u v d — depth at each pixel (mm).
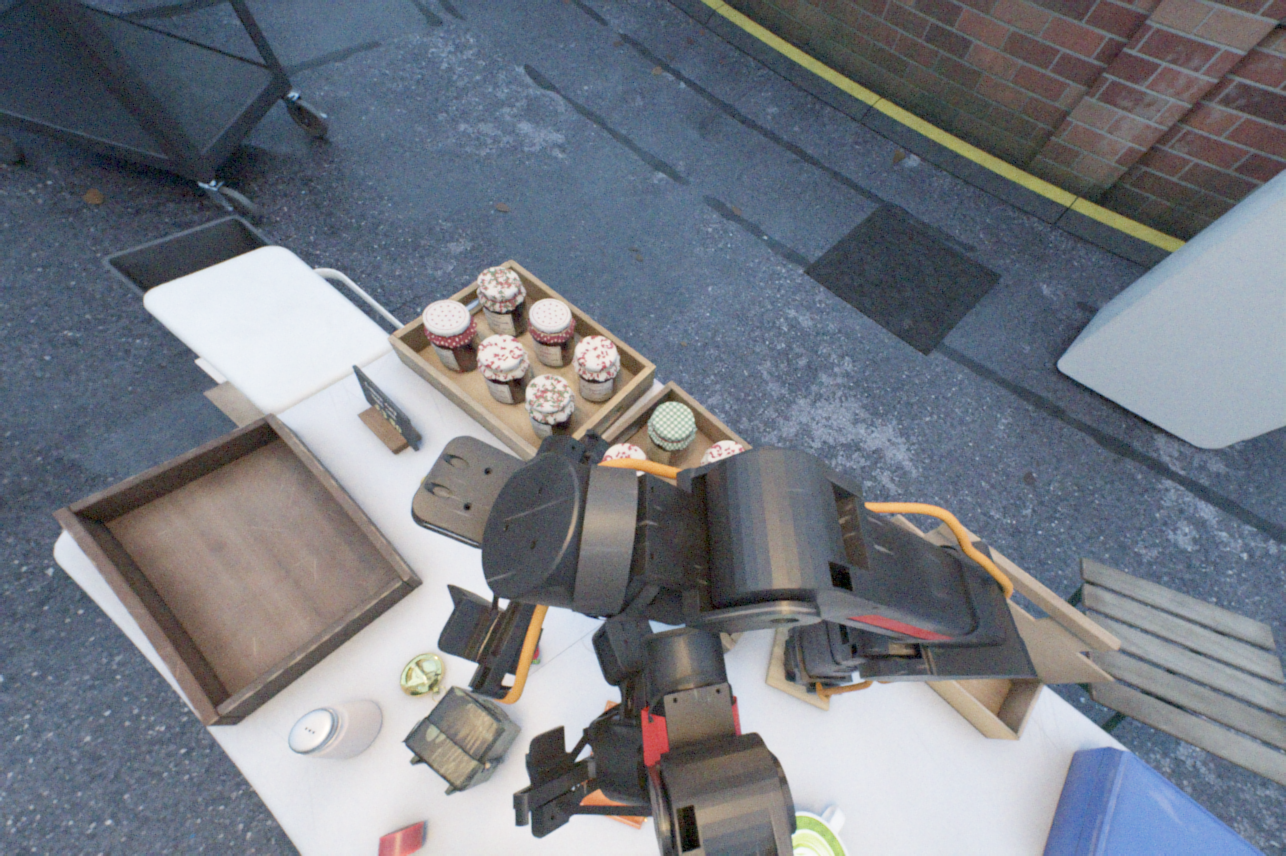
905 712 755
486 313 926
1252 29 2076
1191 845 661
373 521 792
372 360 1073
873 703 755
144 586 706
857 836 684
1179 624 1186
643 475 229
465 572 770
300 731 578
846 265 2279
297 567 746
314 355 1054
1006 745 755
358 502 803
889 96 2852
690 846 311
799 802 690
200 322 1058
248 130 1961
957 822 706
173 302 1072
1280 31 2089
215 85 1981
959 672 368
